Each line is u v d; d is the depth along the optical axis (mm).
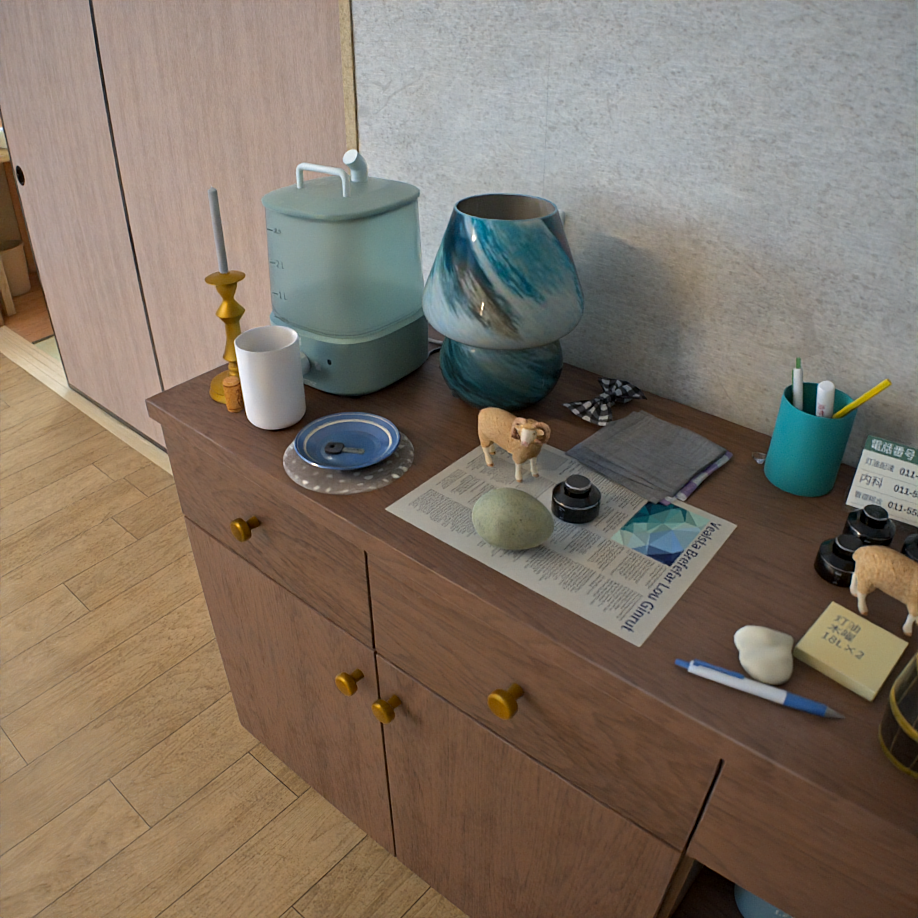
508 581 695
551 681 673
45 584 1824
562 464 853
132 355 2191
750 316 866
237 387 937
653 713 589
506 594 680
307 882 1210
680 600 670
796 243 793
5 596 1783
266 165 1359
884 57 650
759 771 537
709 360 928
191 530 1095
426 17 975
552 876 837
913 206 694
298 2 1133
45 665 1602
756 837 581
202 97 1398
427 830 1011
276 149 1321
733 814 588
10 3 1837
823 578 684
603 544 736
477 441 894
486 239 806
